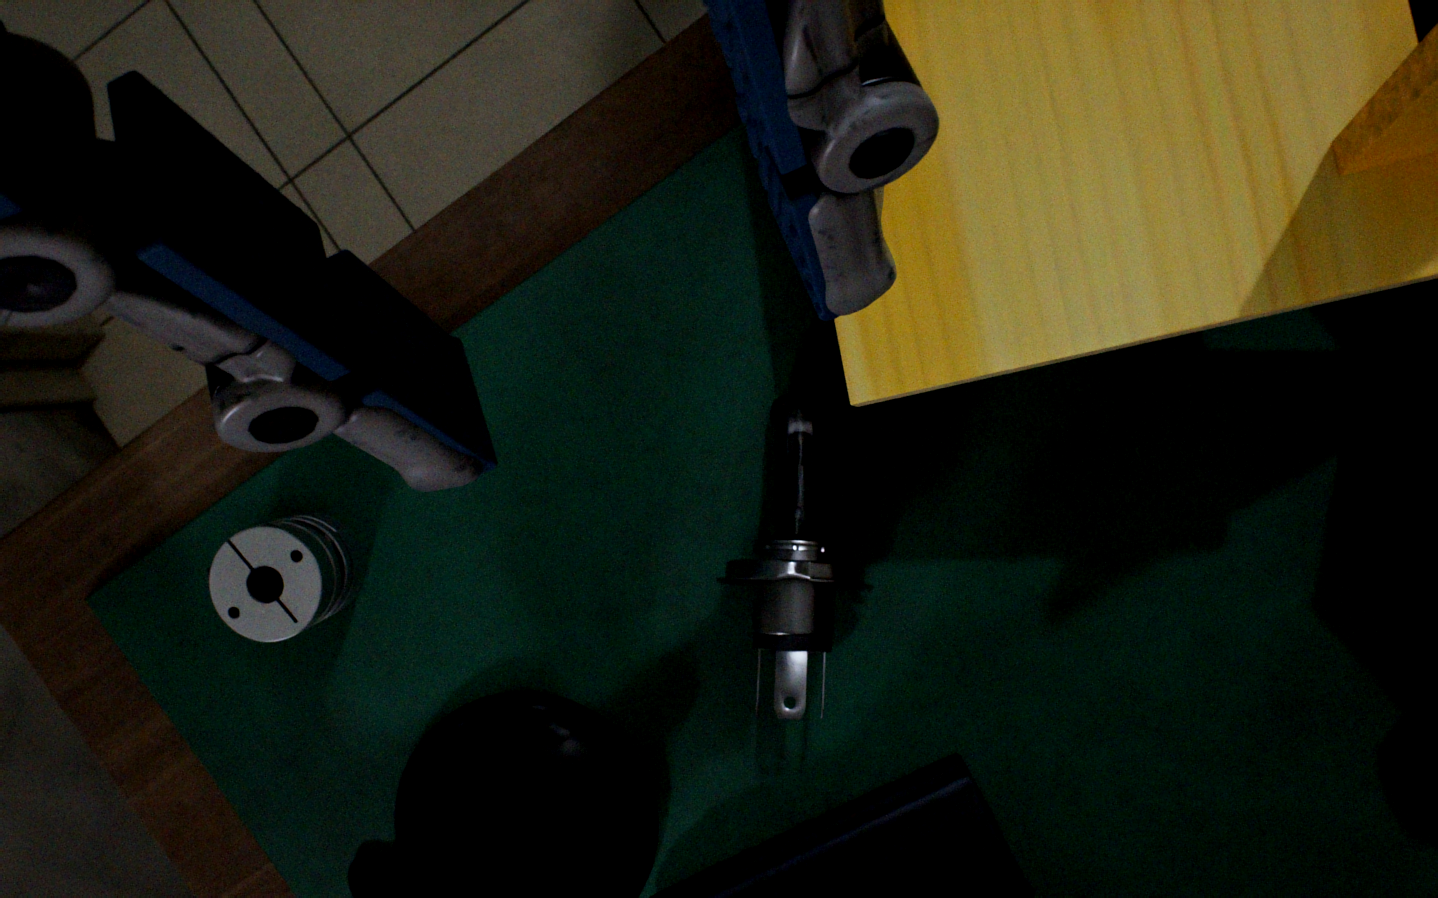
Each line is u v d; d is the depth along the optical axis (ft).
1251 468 1.037
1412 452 1.025
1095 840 1.078
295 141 3.877
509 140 3.822
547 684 1.105
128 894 2.891
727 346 1.063
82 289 0.368
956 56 0.817
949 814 1.024
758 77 0.393
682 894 1.075
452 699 1.114
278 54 3.855
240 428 0.469
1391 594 1.037
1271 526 1.040
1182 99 0.765
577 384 1.077
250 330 0.421
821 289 0.537
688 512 1.080
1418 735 1.046
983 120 0.809
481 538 1.098
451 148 3.839
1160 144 0.769
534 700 1.098
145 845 3.037
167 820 1.163
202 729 1.136
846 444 1.063
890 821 1.036
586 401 1.078
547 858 1.045
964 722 1.077
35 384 3.732
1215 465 1.039
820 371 1.059
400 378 0.511
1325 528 1.036
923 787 1.050
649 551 1.086
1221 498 1.041
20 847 2.699
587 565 1.092
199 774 1.156
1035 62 0.798
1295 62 0.742
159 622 1.130
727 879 1.069
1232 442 1.036
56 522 1.144
